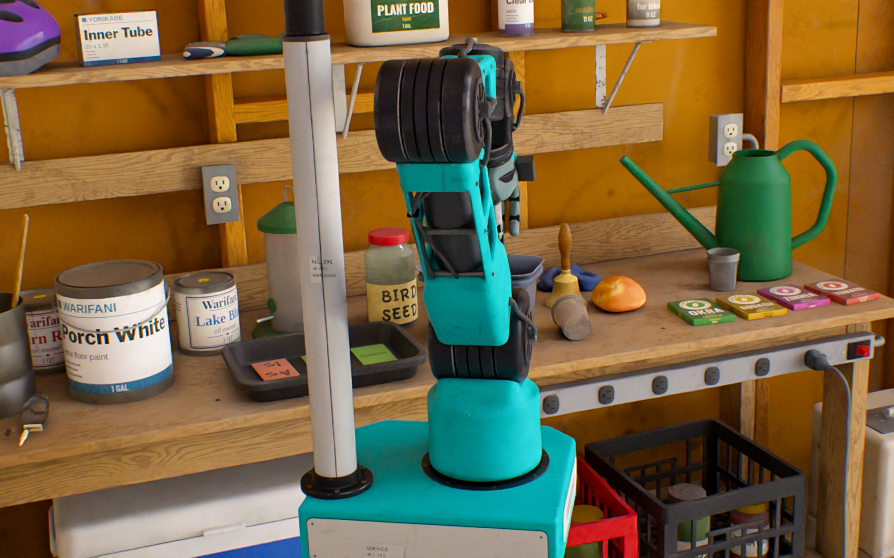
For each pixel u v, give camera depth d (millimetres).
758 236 2346
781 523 2437
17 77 1884
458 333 1368
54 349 2009
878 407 2593
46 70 1958
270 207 2397
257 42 2060
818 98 2674
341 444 1425
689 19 2613
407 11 2132
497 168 1495
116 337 1847
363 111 2324
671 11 2594
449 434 1436
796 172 2806
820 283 2305
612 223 2542
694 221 2393
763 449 2464
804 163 2808
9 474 1770
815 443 2649
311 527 1406
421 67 1120
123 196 2185
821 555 2434
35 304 1988
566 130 2455
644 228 2572
